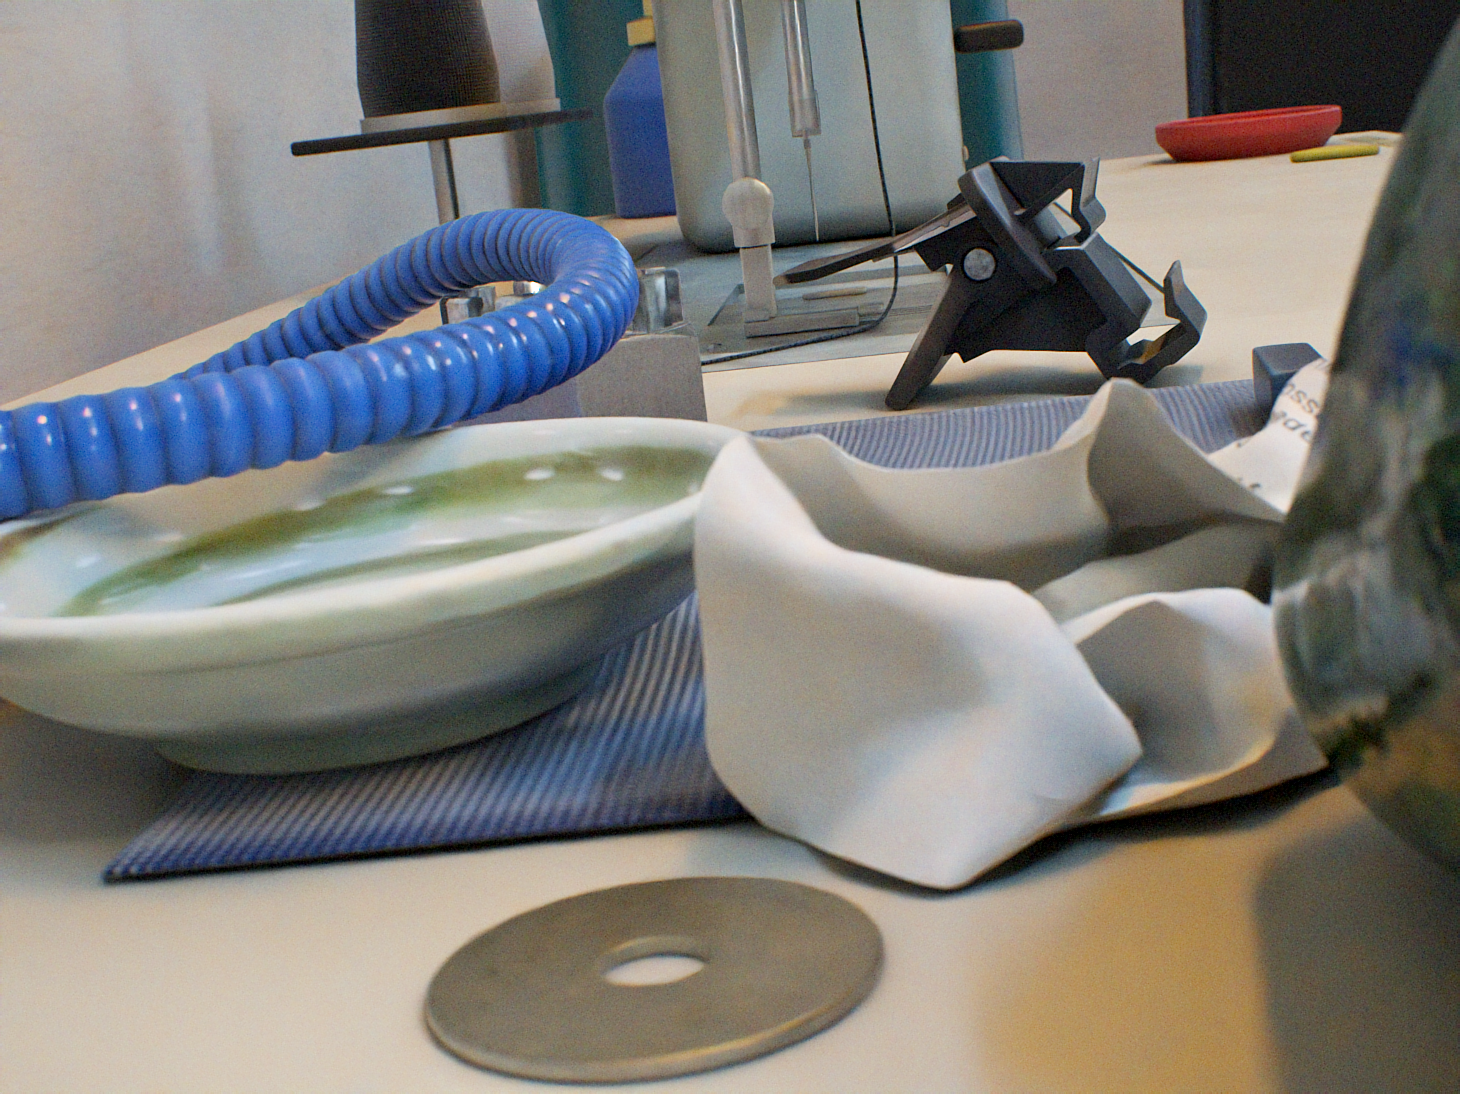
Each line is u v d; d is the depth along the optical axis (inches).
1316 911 6.33
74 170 33.68
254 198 42.91
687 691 9.21
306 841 7.82
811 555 7.01
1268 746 7.01
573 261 12.89
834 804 7.27
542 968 6.42
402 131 33.73
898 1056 5.72
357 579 10.45
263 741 8.52
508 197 70.46
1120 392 7.49
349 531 10.84
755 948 6.39
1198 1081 5.38
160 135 37.77
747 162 22.40
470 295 15.84
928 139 33.73
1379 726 5.21
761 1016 5.91
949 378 18.04
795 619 7.08
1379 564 4.68
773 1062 5.77
